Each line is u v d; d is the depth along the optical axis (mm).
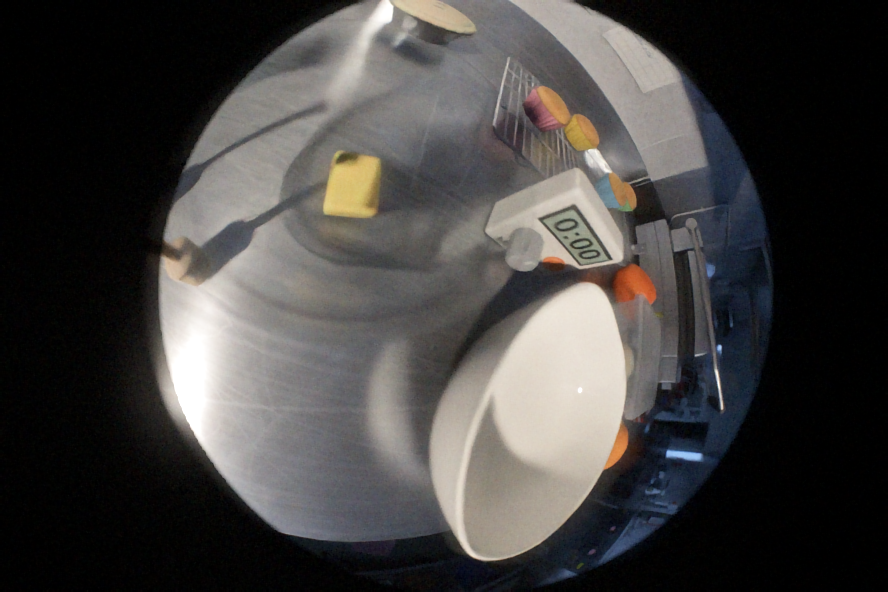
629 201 364
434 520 124
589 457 165
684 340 357
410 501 118
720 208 395
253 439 72
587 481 144
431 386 142
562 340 200
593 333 184
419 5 117
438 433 95
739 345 3080
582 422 194
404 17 129
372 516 99
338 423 104
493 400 163
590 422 190
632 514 1011
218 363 69
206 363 64
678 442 3813
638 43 156
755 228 338
